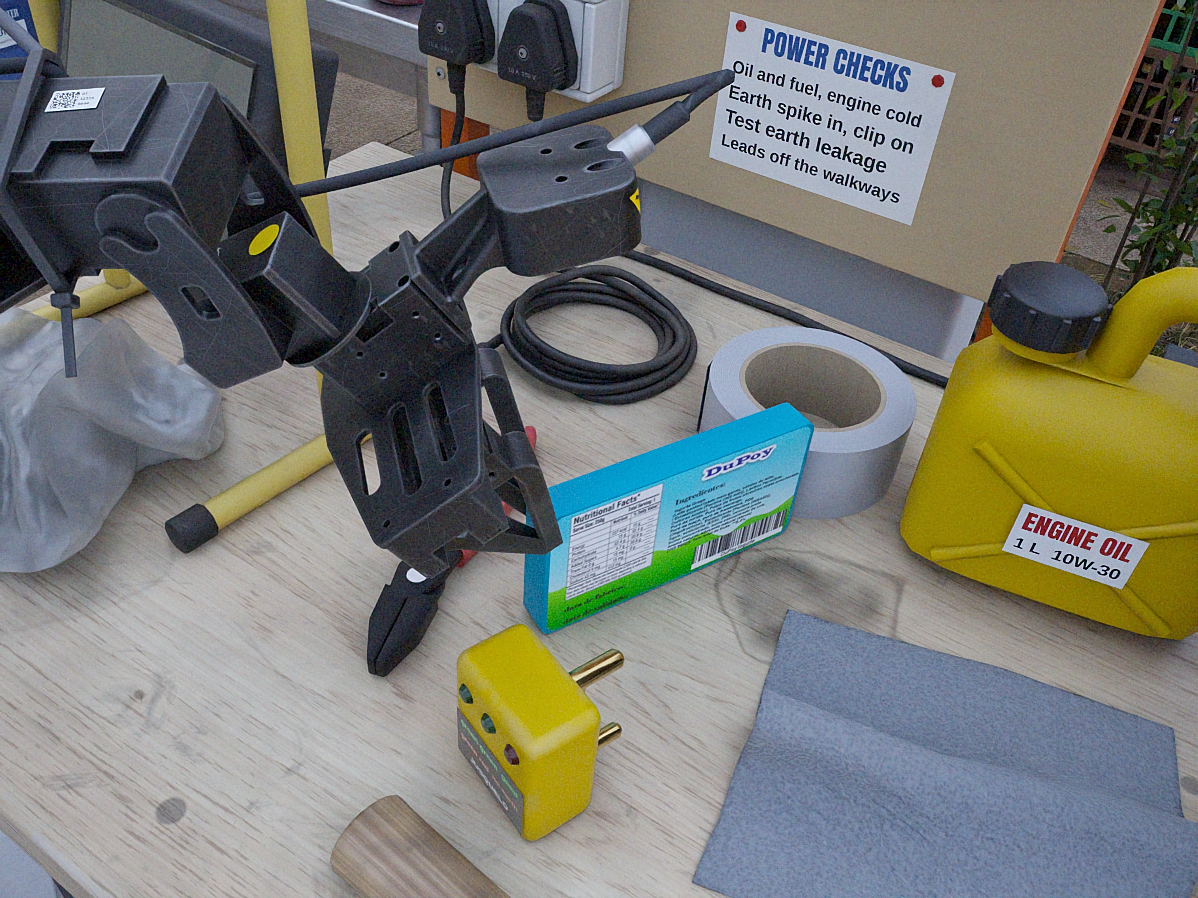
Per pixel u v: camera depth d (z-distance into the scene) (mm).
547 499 389
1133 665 494
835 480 538
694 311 705
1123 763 449
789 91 659
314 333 333
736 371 573
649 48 700
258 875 387
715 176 725
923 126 623
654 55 701
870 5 603
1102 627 511
